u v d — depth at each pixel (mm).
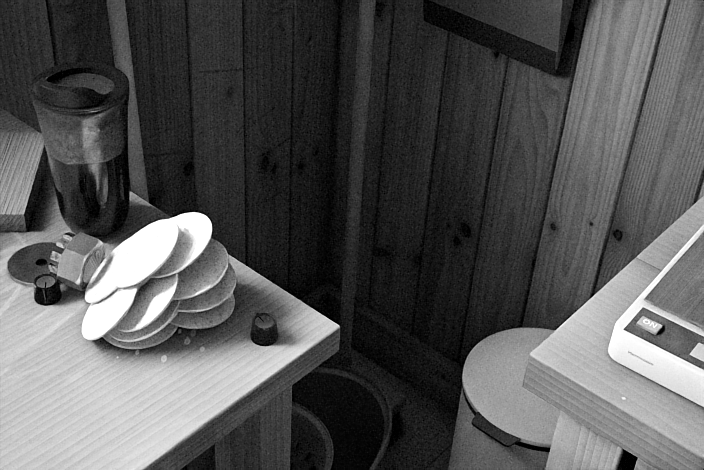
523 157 1635
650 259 1061
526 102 1582
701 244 1013
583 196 1589
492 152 1678
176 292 904
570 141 1560
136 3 1410
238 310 952
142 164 1464
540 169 1622
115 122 947
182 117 1582
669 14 1359
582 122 1529
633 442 902
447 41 1638
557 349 948
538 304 1756
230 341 920
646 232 1539
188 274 918
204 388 873
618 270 1607
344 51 1802
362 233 1990
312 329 937
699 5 1326
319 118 1859
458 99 1673
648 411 892
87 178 968
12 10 1264
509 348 1622
